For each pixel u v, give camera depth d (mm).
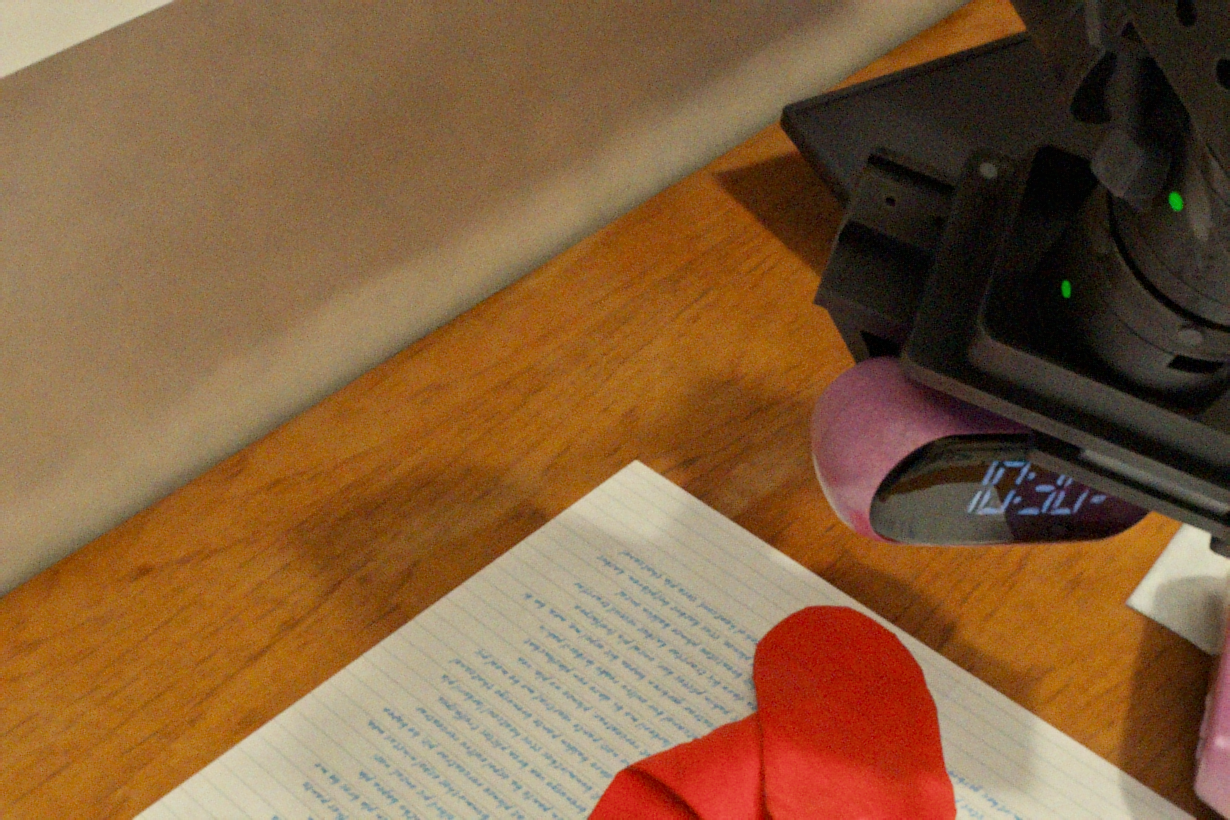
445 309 799
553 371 771
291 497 717
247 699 647
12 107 598
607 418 750
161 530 704
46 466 677
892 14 949
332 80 693
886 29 951
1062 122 832
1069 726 640
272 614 675
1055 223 524
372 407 754
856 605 678
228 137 669
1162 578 688
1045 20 455
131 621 672
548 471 728
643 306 801
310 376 757
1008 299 512
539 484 723
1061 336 493
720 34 852
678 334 788
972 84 842
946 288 510
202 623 671
